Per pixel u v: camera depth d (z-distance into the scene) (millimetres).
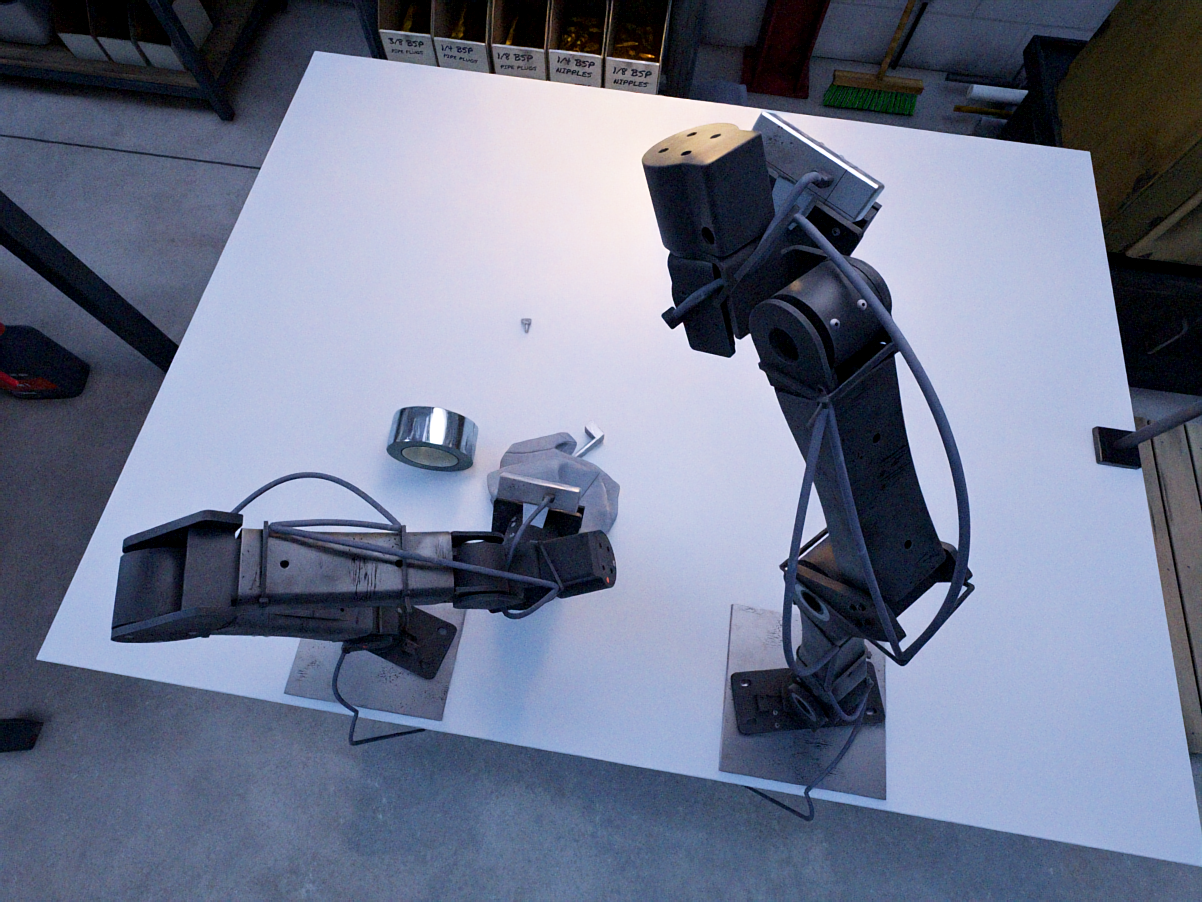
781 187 423
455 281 1076
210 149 2150
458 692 841
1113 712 843
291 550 507
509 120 1211
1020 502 948
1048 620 886
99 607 873
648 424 985
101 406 1799
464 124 1206
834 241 450
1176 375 1784
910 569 439
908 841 1438
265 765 1475
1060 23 2125
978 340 1049
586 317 1054
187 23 2055
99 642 857
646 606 885
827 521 448
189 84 2076
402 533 554
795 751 813
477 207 1134
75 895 1378
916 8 2147
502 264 1090
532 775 1475
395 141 1188
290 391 997
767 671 838
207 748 1486
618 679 849
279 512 926
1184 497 1648
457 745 1496
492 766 1481
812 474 365
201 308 1050
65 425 1777
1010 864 1424
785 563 541
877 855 1427
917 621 882
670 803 1459
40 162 2118
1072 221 1142
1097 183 1363
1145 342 1643
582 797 1460
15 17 2022
